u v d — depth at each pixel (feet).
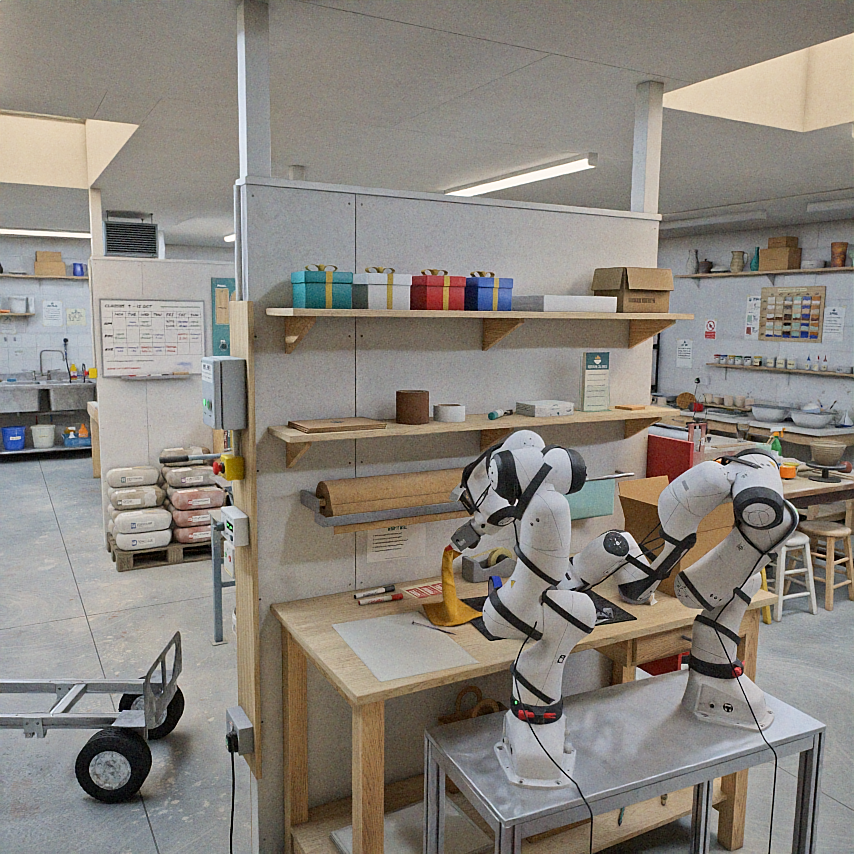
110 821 8.941
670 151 13.251
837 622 15.025
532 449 5.750
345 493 7.490
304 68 8.952
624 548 6.395
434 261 8.177
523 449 5.762
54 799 9.331
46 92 10.065
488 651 6.747
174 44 8.194
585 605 5.792
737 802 8.492
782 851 8.566
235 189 7.230
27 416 31.217
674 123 11.322
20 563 17.961
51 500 23.907
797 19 7.320
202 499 18.102
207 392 7.365
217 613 13.694
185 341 19.339
